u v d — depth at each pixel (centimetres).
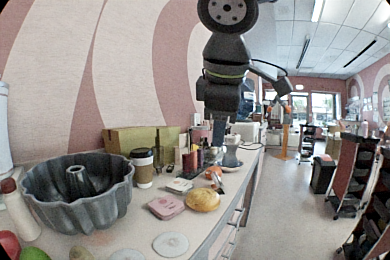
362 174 58.2
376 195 23.7
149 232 18.3
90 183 20.9
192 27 86.6
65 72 27.6
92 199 12.5
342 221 60.7
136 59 52.2
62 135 29.2
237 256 68.5
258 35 220.4
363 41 103.5
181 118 83.7
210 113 19.1
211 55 15.8
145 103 59.7
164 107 70.6
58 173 21.5
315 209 97.9
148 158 33.1
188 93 88.5
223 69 16.2
